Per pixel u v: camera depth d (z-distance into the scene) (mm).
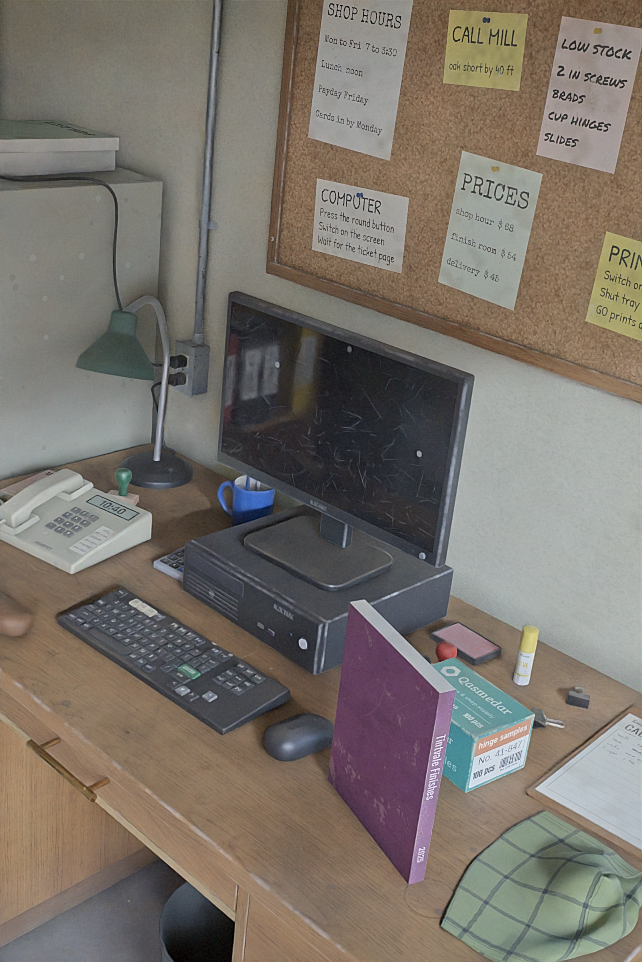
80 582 2026
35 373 2368
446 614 2031
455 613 2056
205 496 2397
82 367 2122
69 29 2584
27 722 1802
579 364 1847
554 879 1426
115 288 2414
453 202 1949
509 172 1861
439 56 1906
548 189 1819
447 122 1923
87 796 1632
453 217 1956
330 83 2079
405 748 1403
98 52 2531
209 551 1970
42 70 2687
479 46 1848
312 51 2092
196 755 1621
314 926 1356
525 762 1681
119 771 1583
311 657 1815
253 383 1982
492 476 2035
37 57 2689
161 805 1528
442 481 1750
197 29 2302
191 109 2365
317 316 2246
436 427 1734
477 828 1539
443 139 1936
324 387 1871
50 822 2198
